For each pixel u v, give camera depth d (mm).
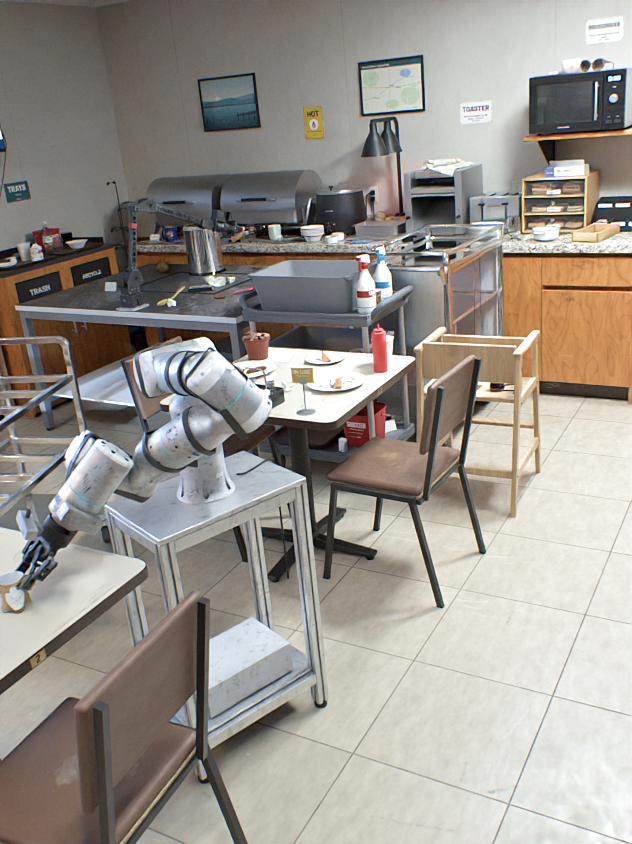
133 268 4449
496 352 3467
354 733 2464
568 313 4673
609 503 3637
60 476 4476
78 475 1821
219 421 1795
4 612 1868
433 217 5201
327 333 4220
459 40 5073
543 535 3434
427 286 4062
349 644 2868
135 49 6204
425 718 2496
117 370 5435
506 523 3555
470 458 4210
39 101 5863
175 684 1698
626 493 3709
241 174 5774
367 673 2715
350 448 4039
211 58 5927
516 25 4889
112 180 6566
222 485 2237
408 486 2946
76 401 3448
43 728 1932
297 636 2938
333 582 3245
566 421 4547
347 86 5518
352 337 4156
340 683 2681
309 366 3395
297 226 5661
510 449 4268
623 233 4654
